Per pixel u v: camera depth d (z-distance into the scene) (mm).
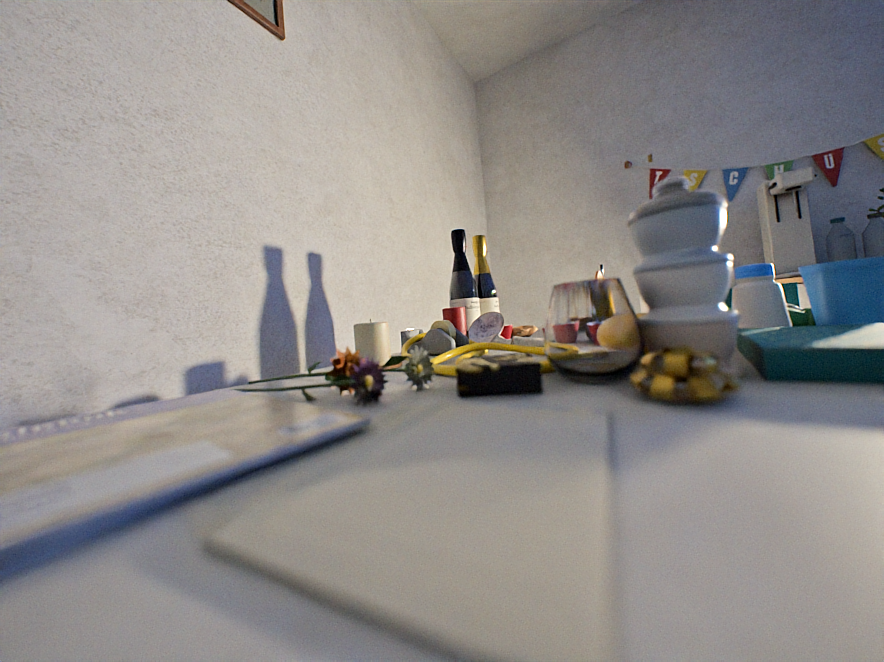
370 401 304
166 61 806
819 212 1613
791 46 1655
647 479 134
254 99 993
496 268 2479
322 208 1176
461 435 188
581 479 131
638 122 1997
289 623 82
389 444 182
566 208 2216
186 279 800
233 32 957
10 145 589
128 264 711
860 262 380
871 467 129
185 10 853
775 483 124
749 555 91
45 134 626
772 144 1695
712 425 184
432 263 1781
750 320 435
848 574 82
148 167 757
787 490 119
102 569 107
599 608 75
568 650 66
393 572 90
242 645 77
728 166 1785
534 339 660
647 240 308
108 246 687
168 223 779
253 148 976
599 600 77
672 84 1908
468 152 2336
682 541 98
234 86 945
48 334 606
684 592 81
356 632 78
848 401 204
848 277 385
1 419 554
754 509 110
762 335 341
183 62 838
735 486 124
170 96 807
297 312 1051
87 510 127
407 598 82
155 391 730
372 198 1411
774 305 423
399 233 1553
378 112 1501
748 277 441
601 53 2095
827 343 259
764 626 71
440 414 232
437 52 2064
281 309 1005
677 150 1900
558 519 107
